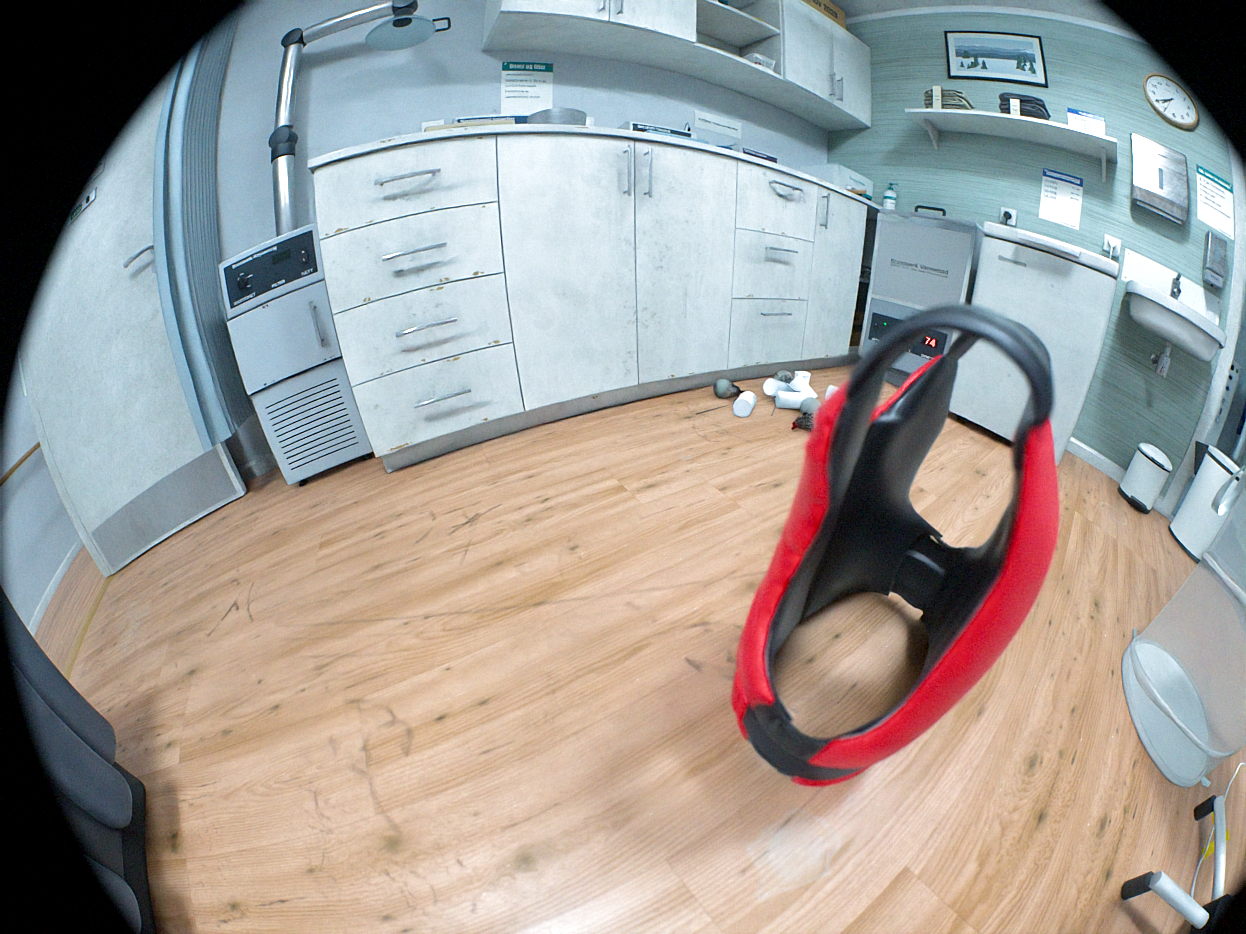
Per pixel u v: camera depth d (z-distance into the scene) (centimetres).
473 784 36.9
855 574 55.5
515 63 71.8
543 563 68.5
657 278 106.5
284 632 50.0
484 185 65.8
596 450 103.7
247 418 81.5
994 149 87.8
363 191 50.0
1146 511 84.3
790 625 45.6
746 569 67.8
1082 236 77.8
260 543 69.7
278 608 54.2
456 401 93.8
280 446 80.6
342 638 51.4
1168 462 71.1
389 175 51.3
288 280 59.7
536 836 33.0
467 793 35.9
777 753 35.5
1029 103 50.4
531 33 58.2
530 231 79.4
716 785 38.9
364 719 41.0
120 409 36.5
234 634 46.7
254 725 34.4
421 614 57.5
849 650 53.6
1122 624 49.0
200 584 54.9
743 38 88.7
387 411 83.3
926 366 34.8
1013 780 32.9
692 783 39.1
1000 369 108.5
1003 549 18.3
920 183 130.9
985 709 42.6
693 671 51.6
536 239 81.5
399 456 96.5
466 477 93.2
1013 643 51.1
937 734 41.1
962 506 84.8
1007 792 31.9
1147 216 42.6
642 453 102.1
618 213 88.2
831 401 21.8
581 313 100.5
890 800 35.1
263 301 57.6
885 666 50.8
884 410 37.5
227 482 81.8
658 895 28.6
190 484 70.2
